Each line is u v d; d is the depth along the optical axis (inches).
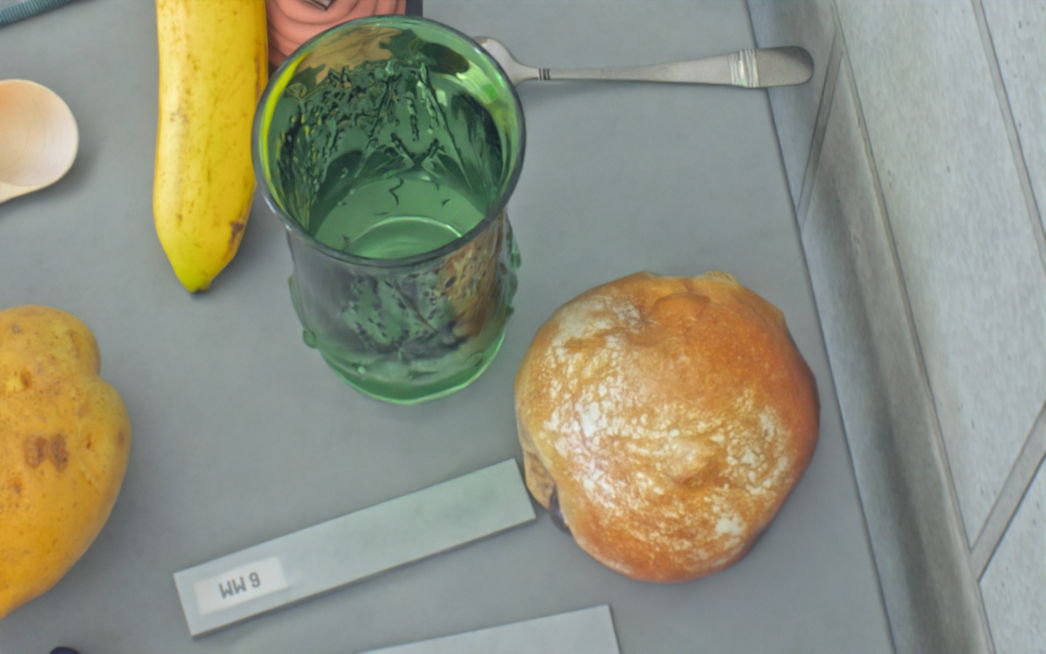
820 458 36.74
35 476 34.28
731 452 34.64
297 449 37.03
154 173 38.92
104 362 37.68
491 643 35.66
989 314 32.68
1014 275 31.11
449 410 37.21
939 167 34.22
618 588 36.04
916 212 36.06
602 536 35.02
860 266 40.78
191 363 37.63
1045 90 28.49
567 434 35.02
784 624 35.76
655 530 34.69
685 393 34.63
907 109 35.63
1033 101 29.06
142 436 37.19
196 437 37.16
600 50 39.56
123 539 36.56
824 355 37.40
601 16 39.80
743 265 38.01
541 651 35.59
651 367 34.78
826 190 42.73
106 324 37.93
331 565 36.07
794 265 37.99
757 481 34.89
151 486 36.87
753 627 35.76
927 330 36.52
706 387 34.68
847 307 42.44
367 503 36.67
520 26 39.77
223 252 37.50
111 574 36.35
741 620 35.80
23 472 34.22
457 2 39.98
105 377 37.58
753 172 38.63
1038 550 32.00
